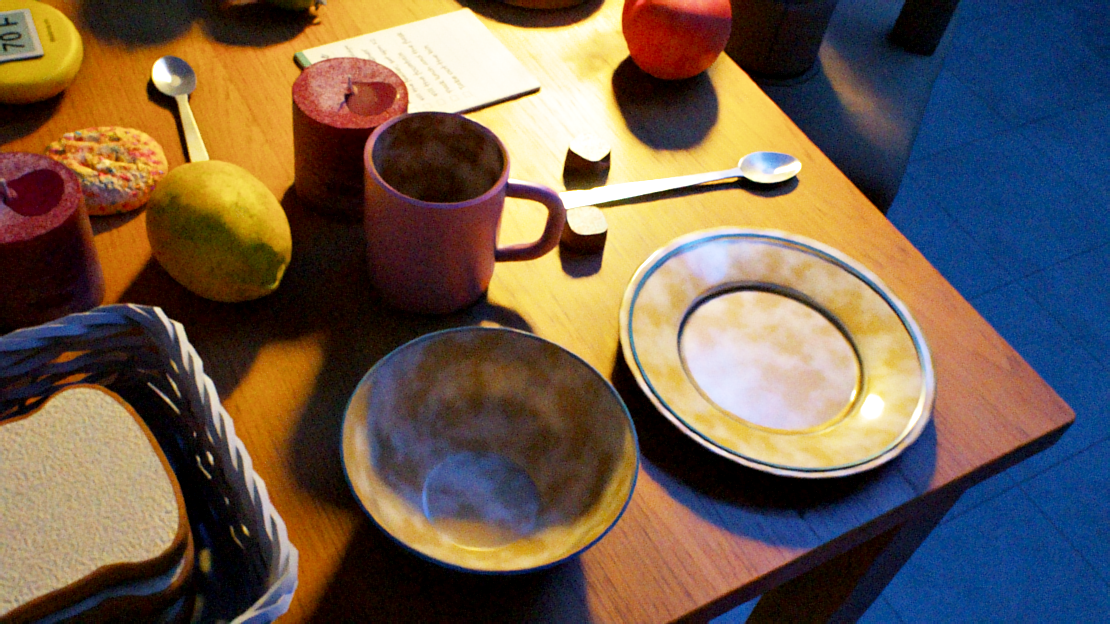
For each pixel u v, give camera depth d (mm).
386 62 813
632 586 582
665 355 669
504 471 607
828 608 876
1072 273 1912
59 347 563
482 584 570
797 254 733
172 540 498
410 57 821
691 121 830
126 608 497
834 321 716
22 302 596
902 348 695
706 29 804
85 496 505
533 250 679
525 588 572
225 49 802
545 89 828
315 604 549
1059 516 1583
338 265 690
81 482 509
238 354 636
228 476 523
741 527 614
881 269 760
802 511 627
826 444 644
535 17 882
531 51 854
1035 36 2369
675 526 608
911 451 665
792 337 702
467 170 676
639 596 579
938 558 1508
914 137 1132
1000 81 2244
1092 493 1618
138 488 511
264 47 810
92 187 674
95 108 744
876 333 705
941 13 1160
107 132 701
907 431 648
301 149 681
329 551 568
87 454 518
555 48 861
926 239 1911
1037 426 693
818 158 825
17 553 483
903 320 705
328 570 562
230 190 619
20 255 571
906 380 679
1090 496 1614
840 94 1131
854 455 636
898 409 664
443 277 645
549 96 823
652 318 682
